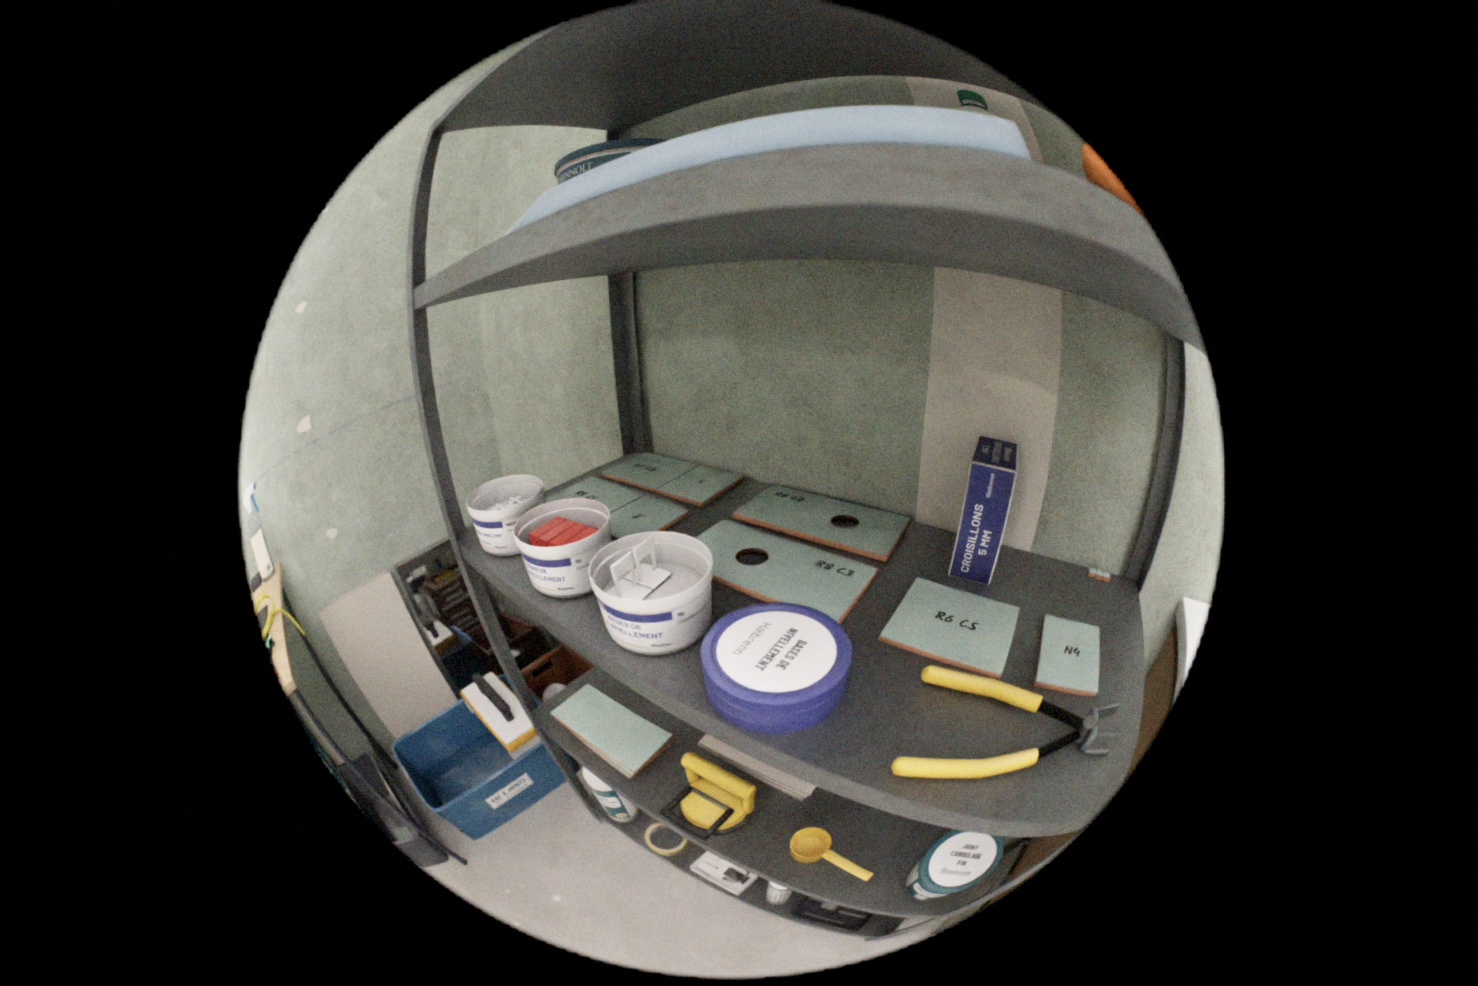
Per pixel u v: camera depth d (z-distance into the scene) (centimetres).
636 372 76.0
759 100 45.5
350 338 74.0
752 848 48.6
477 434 115.6
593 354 83.0
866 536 52.2
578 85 34.9
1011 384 44.1
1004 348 43.1
